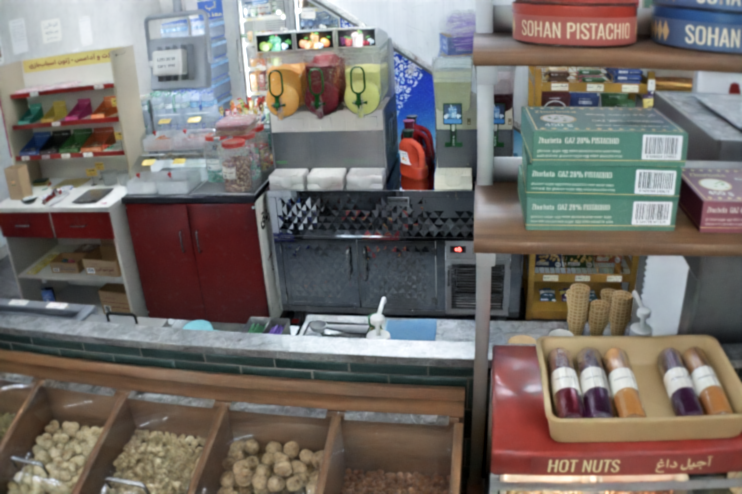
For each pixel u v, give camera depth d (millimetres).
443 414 1168
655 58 689
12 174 3364
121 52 3243
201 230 3276
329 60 3127
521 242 810
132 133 3413
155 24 7317
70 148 3497
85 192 3391
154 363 1323
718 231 794
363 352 1227
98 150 3437
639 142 772
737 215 781
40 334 1356
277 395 1251
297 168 3339
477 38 852
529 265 3405
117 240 3306
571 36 730
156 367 1314
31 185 3684
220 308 3450
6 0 4659
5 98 3390
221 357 1283
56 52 5443
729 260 1121
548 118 846
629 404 855
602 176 795
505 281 3229
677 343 988
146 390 1278
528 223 838
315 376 1260
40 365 1370
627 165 786
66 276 3505
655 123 806
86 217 3258
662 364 953
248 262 3303
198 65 1106
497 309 3307
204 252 3325
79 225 3286
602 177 795
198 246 3274
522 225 857
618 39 731
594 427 833
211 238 3284
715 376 891
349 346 1250
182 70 1079
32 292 3693
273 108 3156
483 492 1250
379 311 1392
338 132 3224
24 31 4944
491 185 1013
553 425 845
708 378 884
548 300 3564
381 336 1379
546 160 799
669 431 821
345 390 1238
